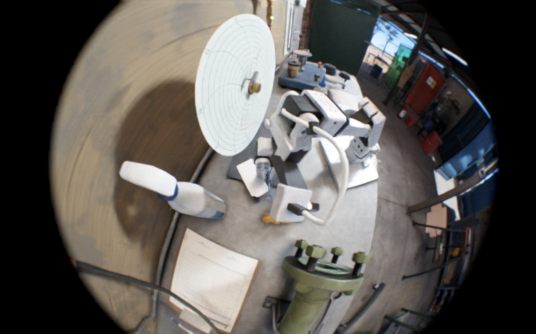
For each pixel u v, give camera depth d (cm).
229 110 18.1
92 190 5.1
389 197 118.0
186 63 16.5
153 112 15.0
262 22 13.1
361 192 34.3
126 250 10.2
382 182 127.3
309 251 14.8
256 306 19.3
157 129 17.2
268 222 30.2
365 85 252.8
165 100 16.5
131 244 12.0
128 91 8.4
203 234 27.9
